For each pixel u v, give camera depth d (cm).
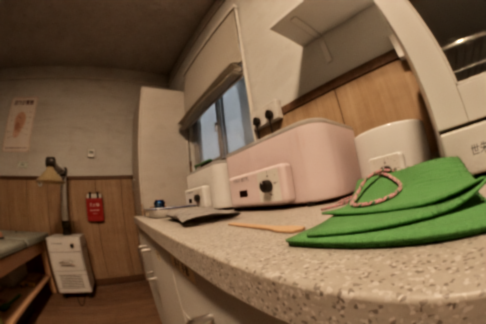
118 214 176.7
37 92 128.8
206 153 156.1
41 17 75.6
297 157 42.0
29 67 117.4
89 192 158.4
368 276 6.3
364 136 35.2
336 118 65.4
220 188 70.2
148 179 145.5
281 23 60.3
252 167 54.0
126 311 102.2
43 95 134.9
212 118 148.6
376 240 8.9
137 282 164.2
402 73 45.7
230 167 62.6
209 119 152.6
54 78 145.2
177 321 35.7
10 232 73.9
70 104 159.6
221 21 125.0
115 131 193.1
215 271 13.5
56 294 90.3
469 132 13.5
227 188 70.4
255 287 9.7
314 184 39.0
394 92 48.5
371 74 53.9
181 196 159.7
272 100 91.0
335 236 11.7
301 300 7.2
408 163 28.5
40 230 112.5
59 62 145.2
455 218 6.8
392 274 5.7
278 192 42.1
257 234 19.9
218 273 13.1
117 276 155.5
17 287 47.3
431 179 13.7
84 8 100.5
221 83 109.2
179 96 178.4
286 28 63.0
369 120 55.8
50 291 90.2
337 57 63.6
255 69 100.8
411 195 13.2
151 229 36.1
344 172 41.9
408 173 17.5
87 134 170.6
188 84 173.0
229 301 15.0
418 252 6.5
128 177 193.0
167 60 219.7
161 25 161.6
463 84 13.4
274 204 47.5
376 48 51.5
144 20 147.6
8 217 85.2
